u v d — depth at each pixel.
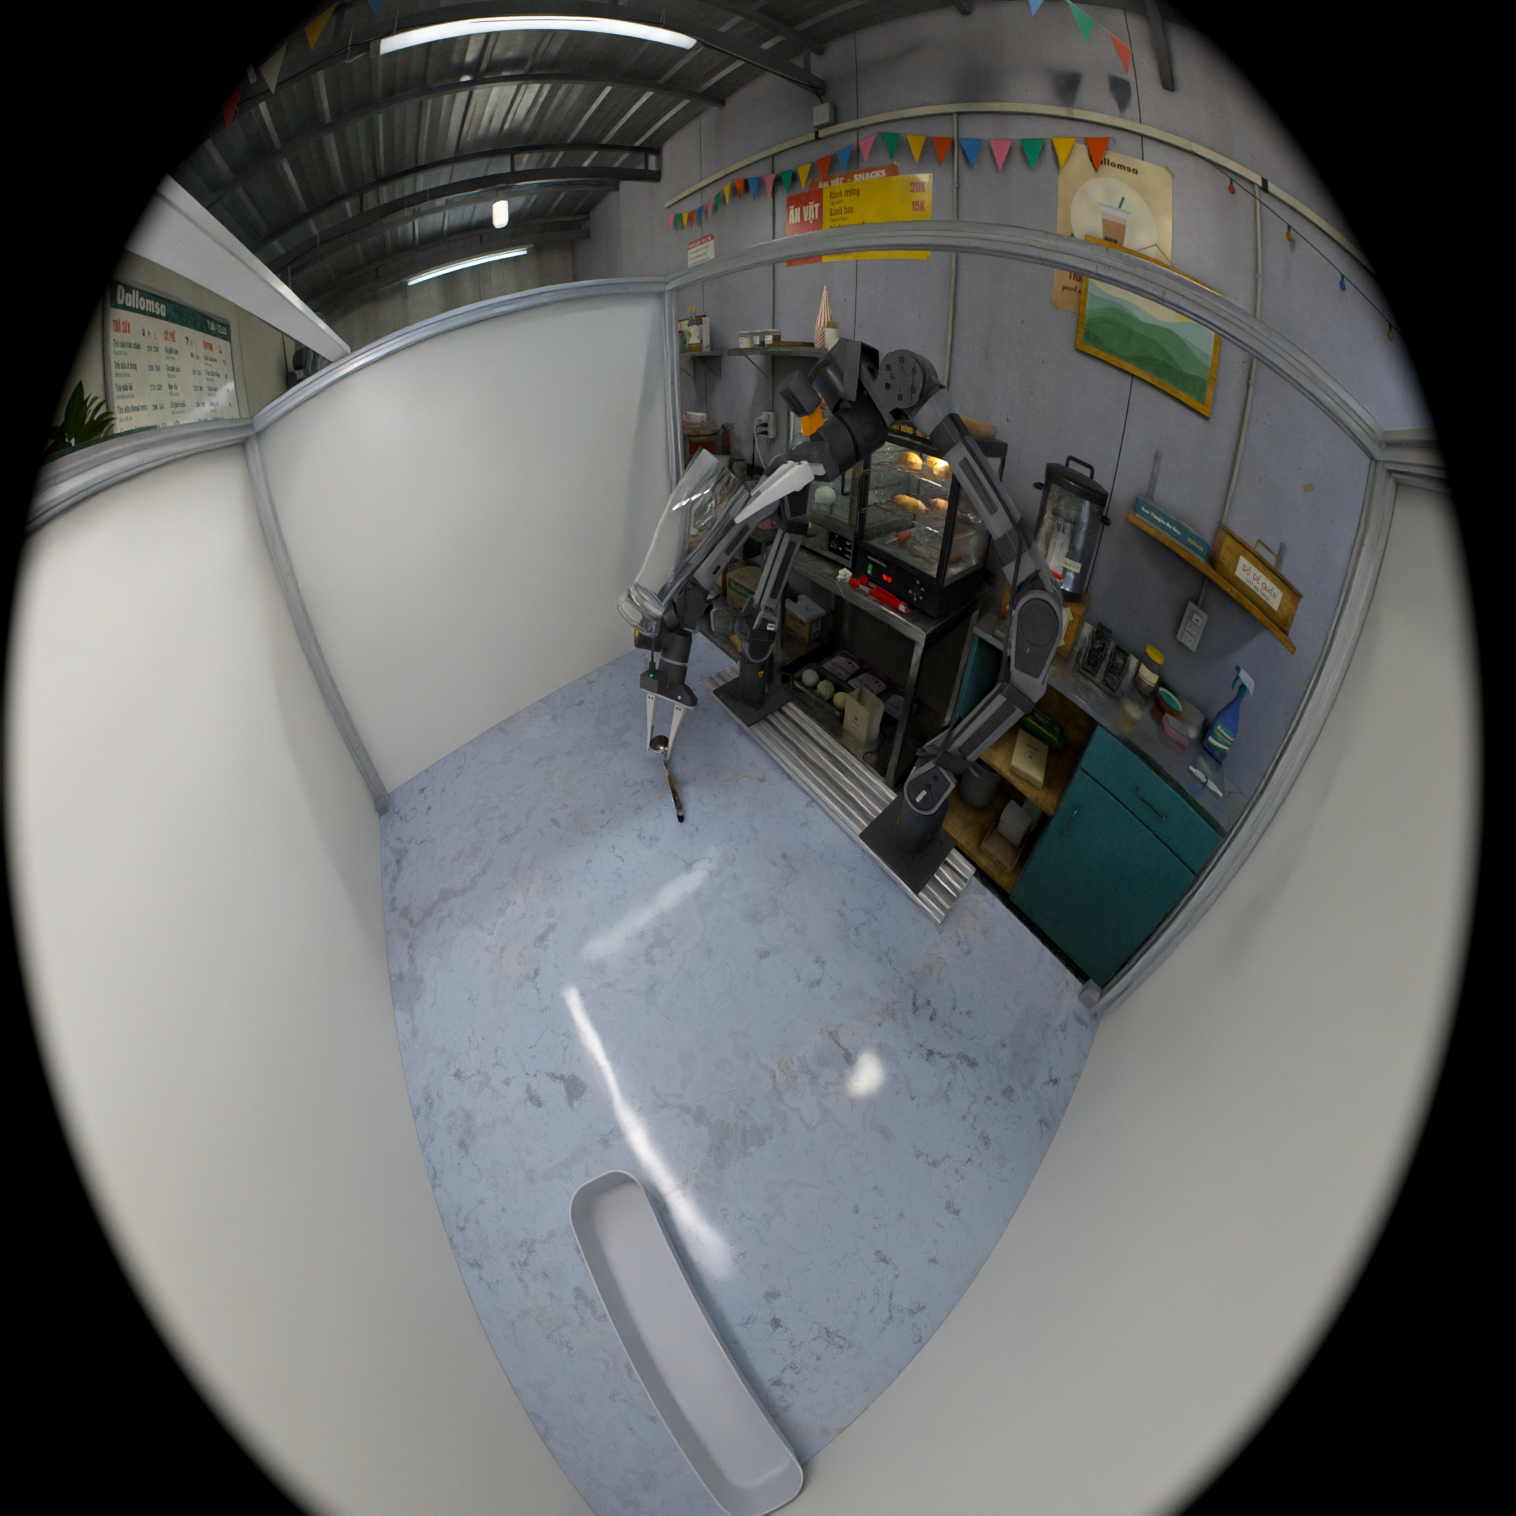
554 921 0.669
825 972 0.619
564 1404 0.219
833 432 0.437
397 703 0.787
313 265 0.943
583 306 0.667
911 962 0.620
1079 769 1.056
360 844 0.640
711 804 0.834
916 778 0.613
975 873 1.601
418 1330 0.172
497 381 0.642
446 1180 0.383
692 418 2.360
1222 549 0.591
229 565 0.286
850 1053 0.539
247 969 0.212
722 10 0.487
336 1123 0.257
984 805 1.690
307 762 0.495
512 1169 0.416
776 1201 0.418
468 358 0.577
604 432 0.852
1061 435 1.039
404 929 0.629
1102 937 1.107
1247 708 0.737
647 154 1.585
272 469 0.379
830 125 0.953
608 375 0.787
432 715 0.865
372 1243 0.202
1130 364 0.711
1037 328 0.920
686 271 0.659
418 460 0.609
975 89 0.495
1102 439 0.921
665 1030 0.565
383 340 0.426
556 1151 0.443
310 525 0.492
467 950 0.620
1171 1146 0.173
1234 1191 0.076
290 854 0.373
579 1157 0.442
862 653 2.268
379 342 0.422
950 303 1.108
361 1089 0.338
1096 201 0.490
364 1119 0.313
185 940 0.128
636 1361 0.250
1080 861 1.130
